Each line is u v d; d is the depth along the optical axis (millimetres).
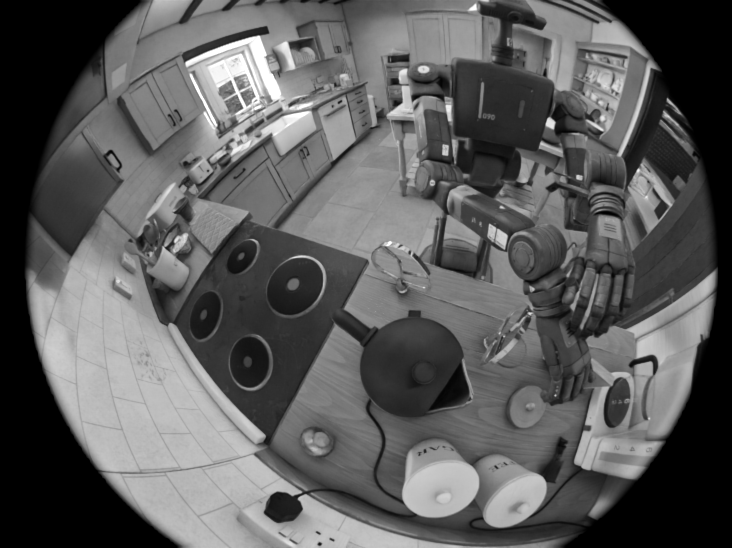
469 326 416
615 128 700
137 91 407
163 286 600
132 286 467
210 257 686
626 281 107
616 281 115
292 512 115
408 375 194
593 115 1087
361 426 333
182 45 545
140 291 510
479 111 411
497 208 277
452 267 1169
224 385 410
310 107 1724
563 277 194
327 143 2223
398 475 257
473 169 621
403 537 125
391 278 515
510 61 279
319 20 1304
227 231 723
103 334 162
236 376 417
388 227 1826
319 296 522
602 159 143
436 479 159
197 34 578
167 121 772
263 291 563
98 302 201
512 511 84
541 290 197
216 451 194
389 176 2252
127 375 162
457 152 596
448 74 361
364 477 262
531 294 213
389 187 2138
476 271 1145
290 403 387
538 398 271
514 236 226
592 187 167
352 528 139
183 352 438
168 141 997
